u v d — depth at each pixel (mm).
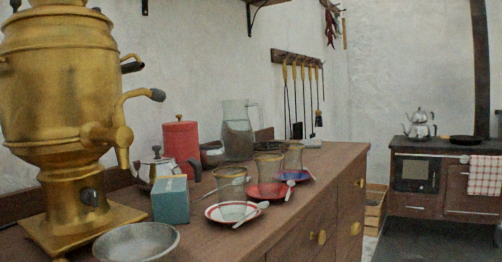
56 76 332
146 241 400
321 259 723
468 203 1619
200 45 1003
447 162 1695
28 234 383
